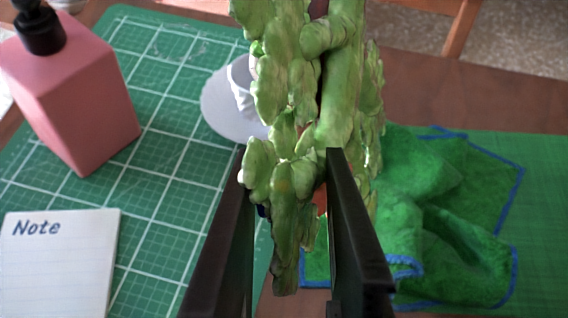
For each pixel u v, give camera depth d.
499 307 0.428
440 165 0.460
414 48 1.727
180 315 0.061
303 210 0.132
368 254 0.076
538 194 0.496
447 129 0.540
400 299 0.423
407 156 0.480
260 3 0.111
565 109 0.565
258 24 0.110
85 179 0.487
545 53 1.736
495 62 1.701
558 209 0.487
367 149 0.194
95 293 0.414
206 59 0.588
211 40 0.607
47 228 0.446
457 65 0.600
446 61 0.604
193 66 0.581
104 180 0.487
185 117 0.536
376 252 0.076
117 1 0.647
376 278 0.069
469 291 0.402
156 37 0.606
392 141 0.482
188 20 0.627
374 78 0.193
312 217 0.139
